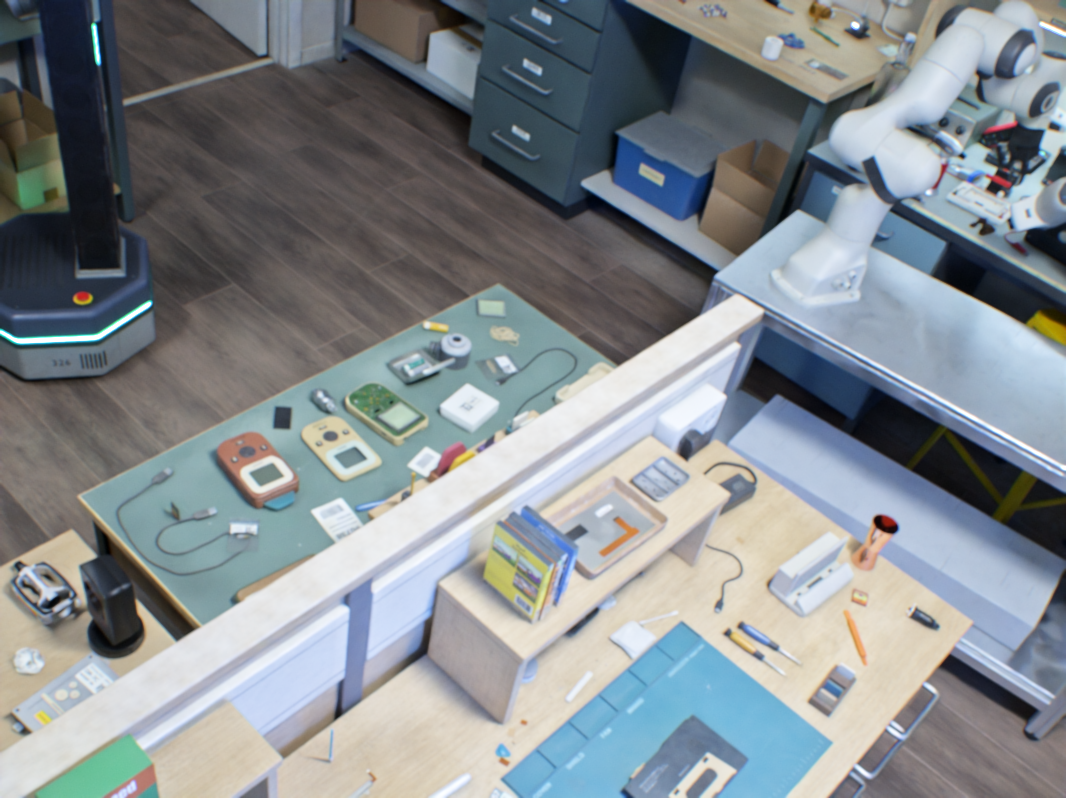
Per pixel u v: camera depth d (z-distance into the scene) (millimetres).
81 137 2638
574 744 1573
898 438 3332
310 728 1543
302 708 1482
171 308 3271
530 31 3522
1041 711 2558
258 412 1938
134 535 1711
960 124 2961
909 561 2664
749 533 1917
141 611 1627
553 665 1665
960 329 2486
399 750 1529
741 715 1648
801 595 1819
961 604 2633
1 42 2855
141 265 2997
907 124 2313
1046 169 3018
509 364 2118
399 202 3841
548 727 1589
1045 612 2711
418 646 1655
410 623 1548
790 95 3601
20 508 2669
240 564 1701
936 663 1774
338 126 4145
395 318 3387
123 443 2866
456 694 1605
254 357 3171
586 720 1604
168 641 1598
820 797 1572
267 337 3240
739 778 1572
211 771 1206
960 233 2696
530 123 3711
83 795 1036
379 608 1442
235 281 3403
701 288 3737
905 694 1721
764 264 2555
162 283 3346
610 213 3987
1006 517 2881
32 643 1563
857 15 3289
